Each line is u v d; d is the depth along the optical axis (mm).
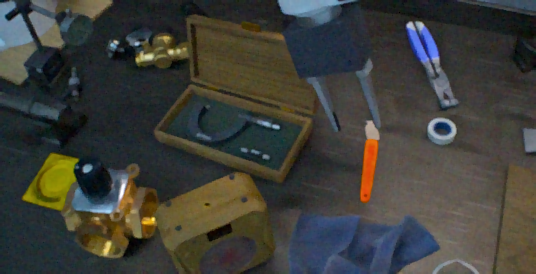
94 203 713
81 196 722
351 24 676
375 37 1014
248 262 707
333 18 683
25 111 878
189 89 929
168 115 892
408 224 716
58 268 749
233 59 884
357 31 691
